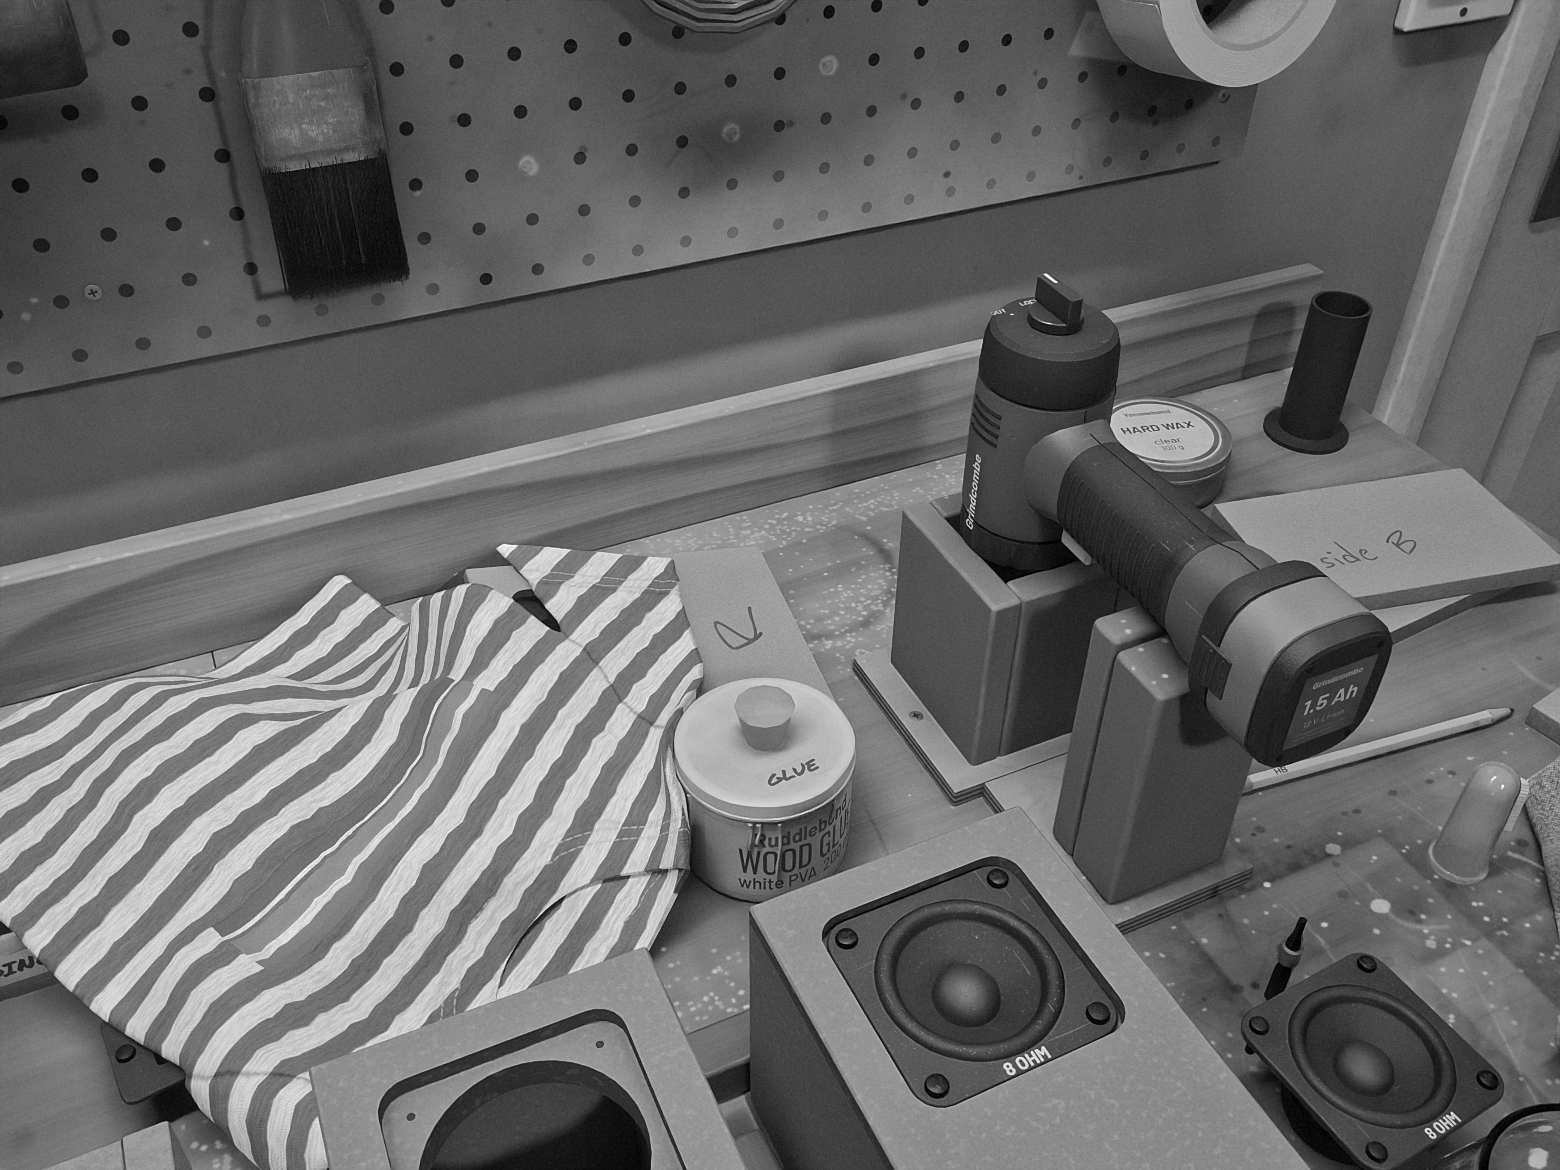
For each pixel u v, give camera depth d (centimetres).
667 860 55.6
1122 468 53.0
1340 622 44.8
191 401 65.3
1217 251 89.0
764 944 42.4
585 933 56.2
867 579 75.6
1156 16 64.6
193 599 68.0
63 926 52.5
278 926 53.8
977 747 62.7
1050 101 73.5
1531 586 75.9
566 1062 39.4
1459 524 76.3
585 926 56.3
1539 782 61.9
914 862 44.4
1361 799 63.5
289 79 54.5
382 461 71.6
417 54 58.2
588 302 71.4
